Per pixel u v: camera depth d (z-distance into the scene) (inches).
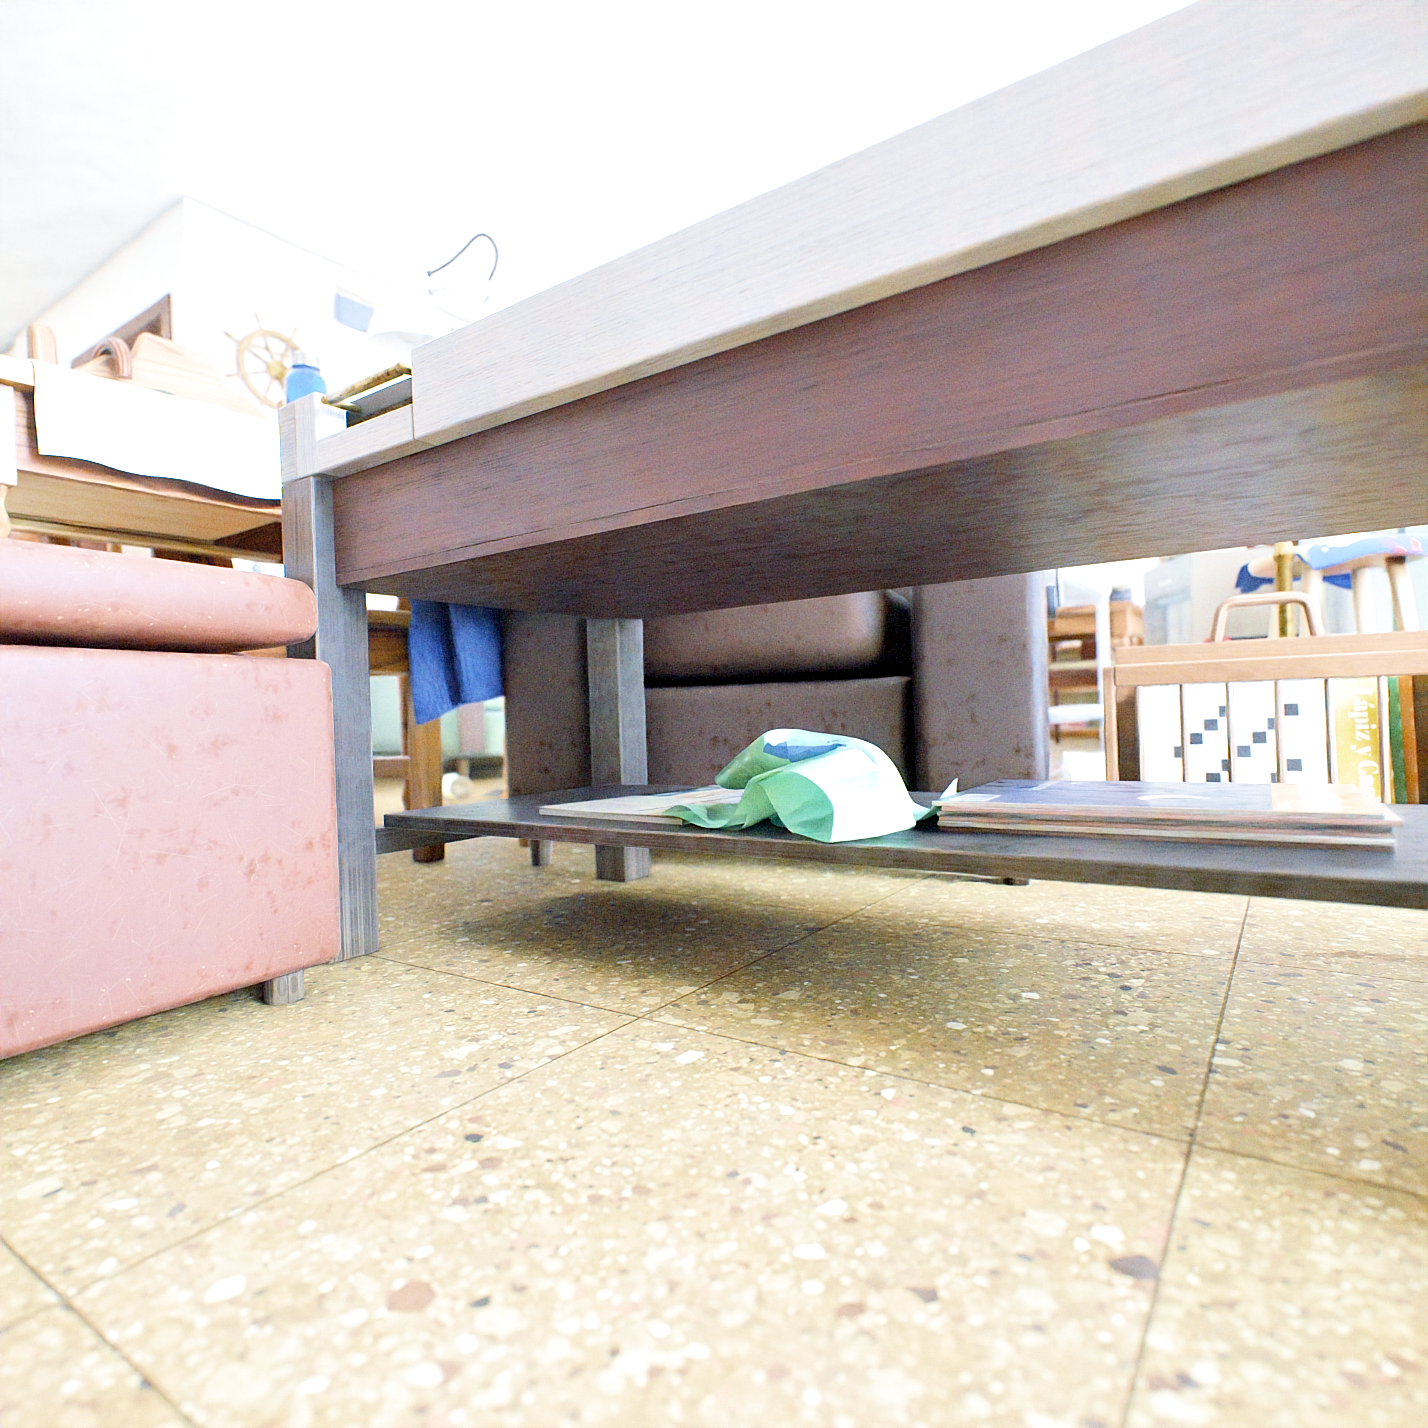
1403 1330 12.99
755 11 104.21
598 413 27.03
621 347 25.20
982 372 20.08
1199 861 20.11
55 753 23.58
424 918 42.86
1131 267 18.22
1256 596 46.42
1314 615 45.20
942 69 114.69
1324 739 44.26
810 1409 11.88
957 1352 12.84
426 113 119.72
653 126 123.88
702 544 29.50
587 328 25.96
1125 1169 17.71
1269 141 16.02
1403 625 67.07
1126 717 49.45
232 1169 18.92
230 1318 14.12
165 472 44.15
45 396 39.99
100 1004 24.39
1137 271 18.16
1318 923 36.32
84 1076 24.37
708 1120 20.47
